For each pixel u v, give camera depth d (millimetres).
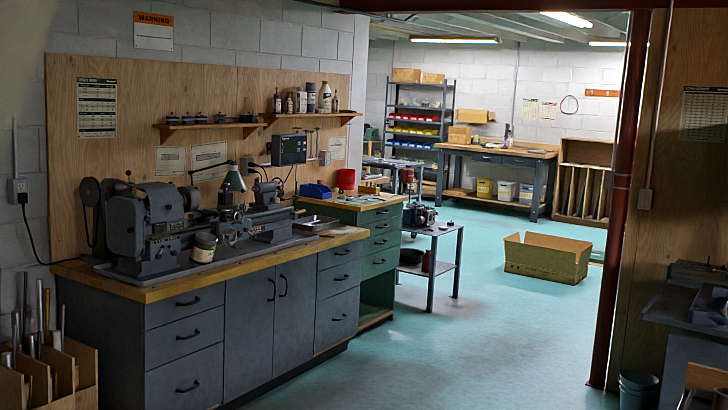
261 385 3587
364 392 3703
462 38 8458
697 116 3457
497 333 4711
